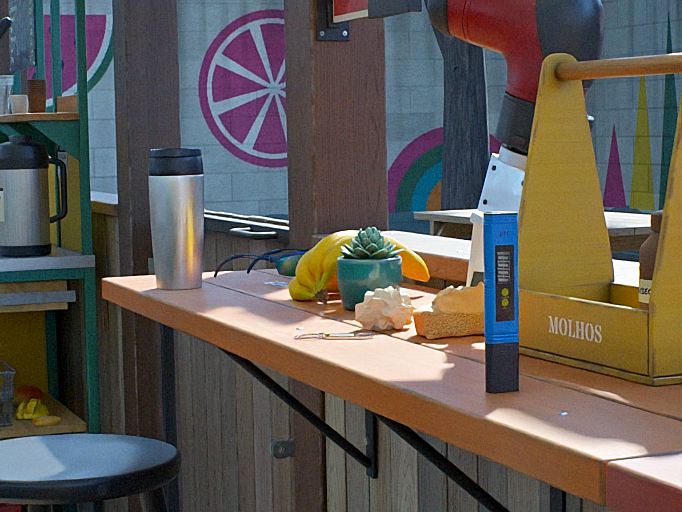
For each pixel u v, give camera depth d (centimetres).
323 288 205.3
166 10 394.0
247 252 334.1
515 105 164.0
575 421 120.1
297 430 282.6
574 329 146.3
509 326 133.5
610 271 161.5
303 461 280.4
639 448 109.4
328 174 269.2
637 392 132.4
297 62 273.1
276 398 320.7
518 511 204.9
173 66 395.7
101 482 200.1
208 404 368.0
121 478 201.7
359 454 250.2
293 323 185.7
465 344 164.5
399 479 242.1
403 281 237.0
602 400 129.0
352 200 271.2
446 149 987.7
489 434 122.0
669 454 108.0
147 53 393.0
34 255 416.7
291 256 241.6
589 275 160.5
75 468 207.2
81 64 412.7
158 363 399.8
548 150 157.6
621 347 139.1
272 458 325.1
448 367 148.9
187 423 386.5
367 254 195.7
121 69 396.1
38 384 474.8
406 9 236.3
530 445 115.6
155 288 231.2
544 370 145.7
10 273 409.7
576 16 160.1
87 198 415.8
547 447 113.2
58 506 478.7
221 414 358.4
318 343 167.7
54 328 474.5
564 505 192.6
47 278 413.3
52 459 213.7
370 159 271.8
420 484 234.7
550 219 158.3
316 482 274.5
